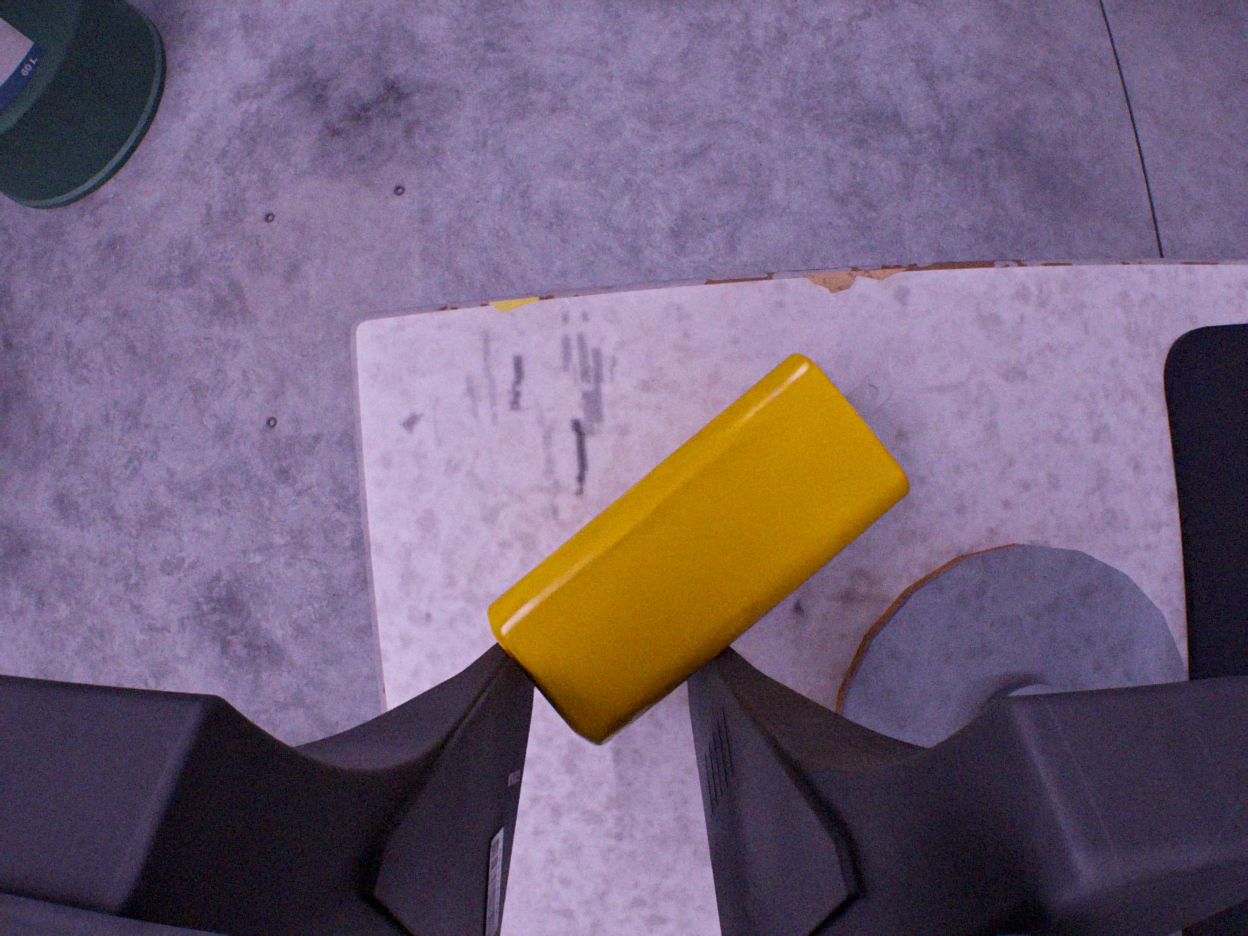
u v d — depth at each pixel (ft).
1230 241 2.915
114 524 3.077
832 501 0.369
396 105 3.056
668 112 3.014
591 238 3.017
